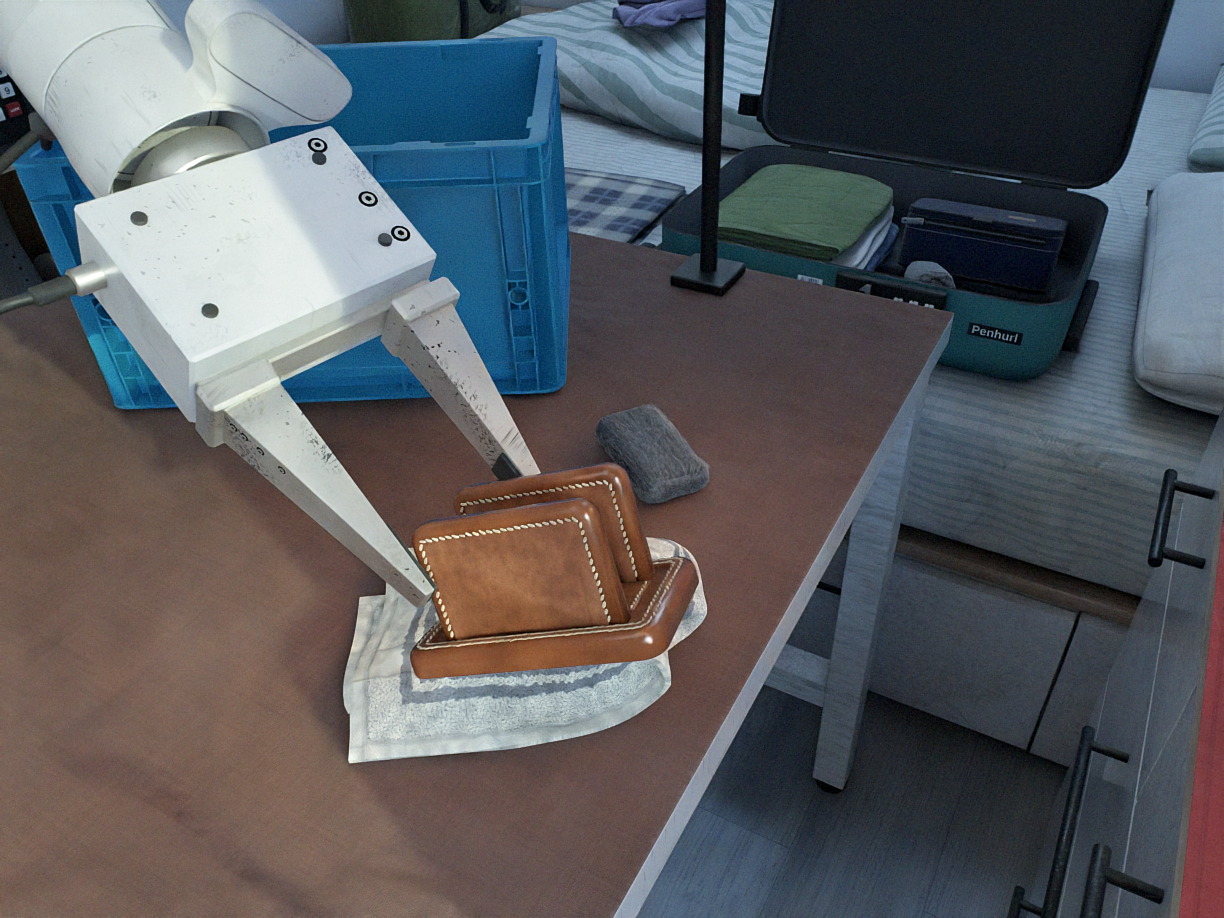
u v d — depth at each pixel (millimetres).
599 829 522
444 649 374
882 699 1516
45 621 657
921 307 957
